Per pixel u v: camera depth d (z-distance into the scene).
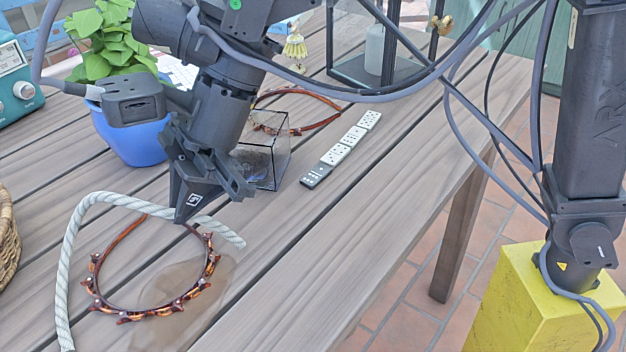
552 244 0.482
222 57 0.373
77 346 0.437
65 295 0.470
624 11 0.300
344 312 0.460
